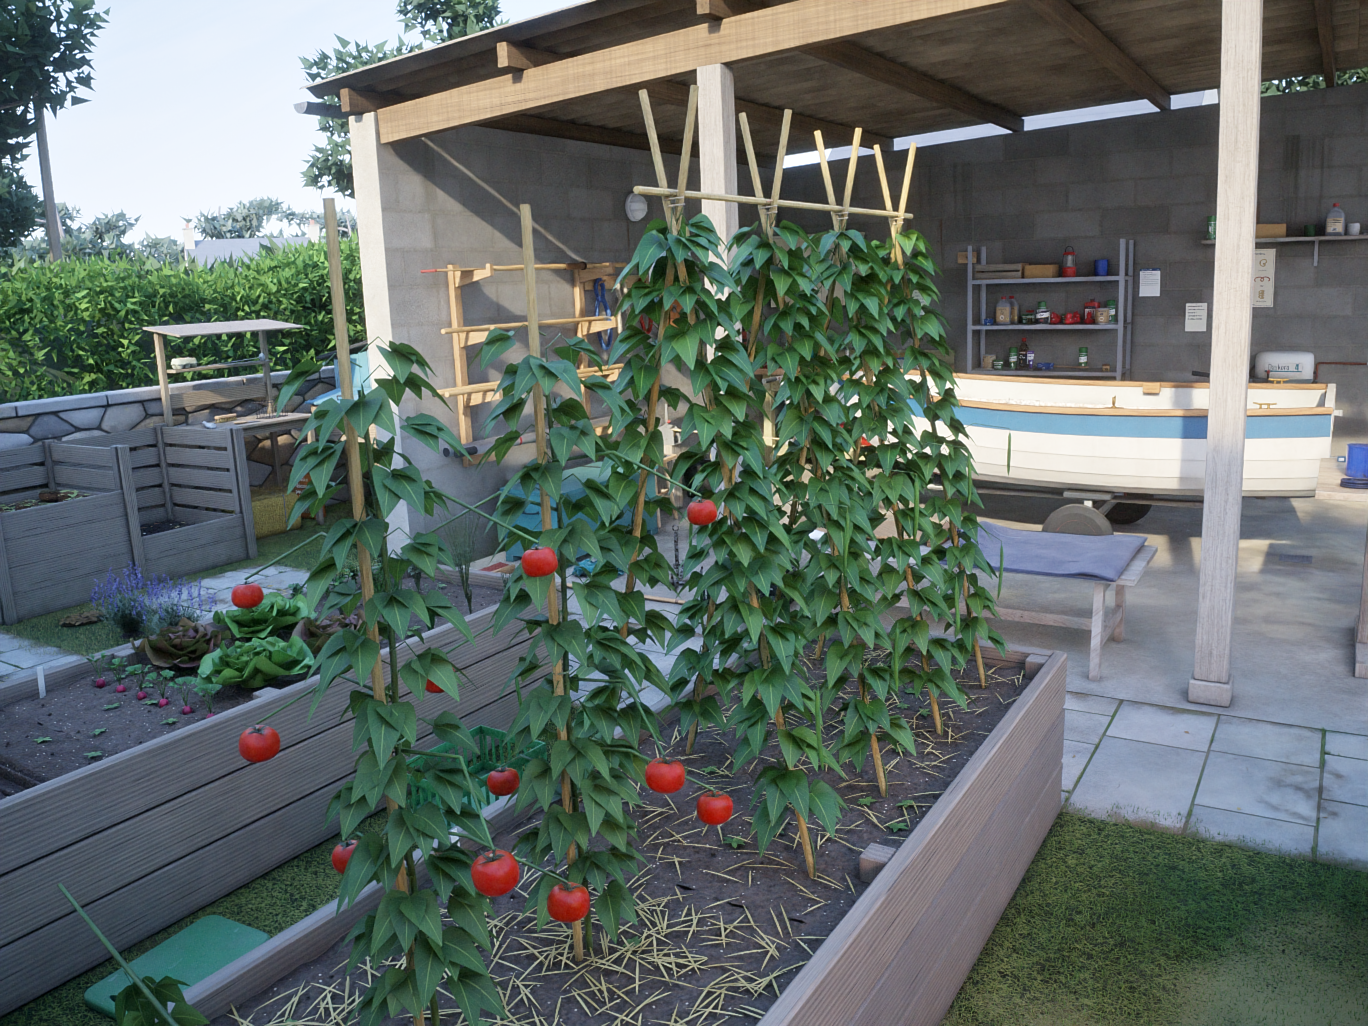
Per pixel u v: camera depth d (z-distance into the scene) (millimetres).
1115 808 3225
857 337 2560
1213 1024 2254
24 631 5474
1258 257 7660
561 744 1748
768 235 2299
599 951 1893
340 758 3249
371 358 6013
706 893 2062
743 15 4458
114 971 2593
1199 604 3916
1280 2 5368
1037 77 6930
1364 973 2379
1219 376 3736
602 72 4878
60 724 3028
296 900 2904
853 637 2295
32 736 2917
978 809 2424
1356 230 7158
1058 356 8570
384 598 1410
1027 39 5908
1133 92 7732
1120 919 2661
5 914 2406
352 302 10293
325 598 4225
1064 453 5694
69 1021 2402
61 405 6662
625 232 7688
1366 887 2715
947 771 2534
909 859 2049
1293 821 3084
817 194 9406
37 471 6514
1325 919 2598
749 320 2456
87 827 2570
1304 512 6957
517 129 6742
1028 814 2857
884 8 4138
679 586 5864
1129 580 4104
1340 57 6846
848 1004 1820
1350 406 7523
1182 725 3790
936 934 2225
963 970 2430
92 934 2593
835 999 1766
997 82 7057
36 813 2460
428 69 5504
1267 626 4785
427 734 3569
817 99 7191
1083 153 8172
